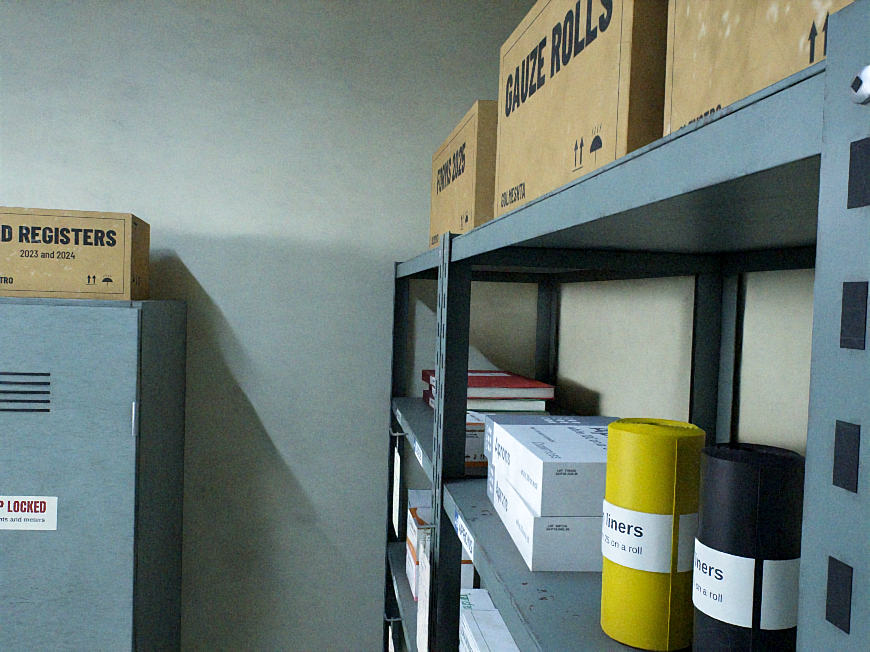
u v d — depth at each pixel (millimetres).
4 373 1330
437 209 1486
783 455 448
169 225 1799
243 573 1855
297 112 1827
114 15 1764
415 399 1821
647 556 523
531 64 815
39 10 1743
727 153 295
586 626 566
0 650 1350
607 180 425
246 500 1849
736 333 1054
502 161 925
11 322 1330
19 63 1742
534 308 1923
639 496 525
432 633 1025
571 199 488
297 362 1851
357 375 1872
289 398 1852
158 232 1797
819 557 227
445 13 1863
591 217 449
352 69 1839
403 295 1851
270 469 1854
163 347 1557
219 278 1819
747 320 1027
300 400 1856
